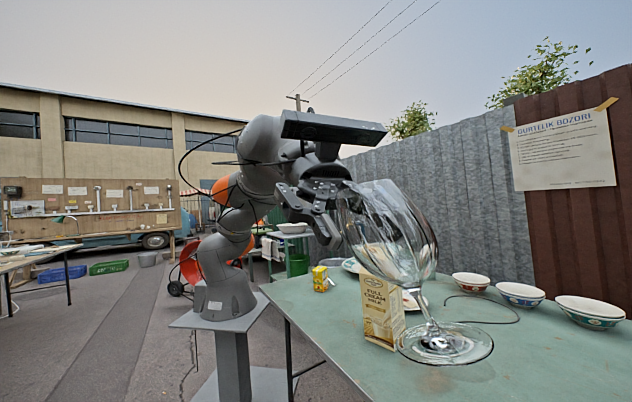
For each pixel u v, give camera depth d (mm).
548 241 1001
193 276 2353
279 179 509
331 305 695
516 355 442
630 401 335
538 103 1013
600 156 861
